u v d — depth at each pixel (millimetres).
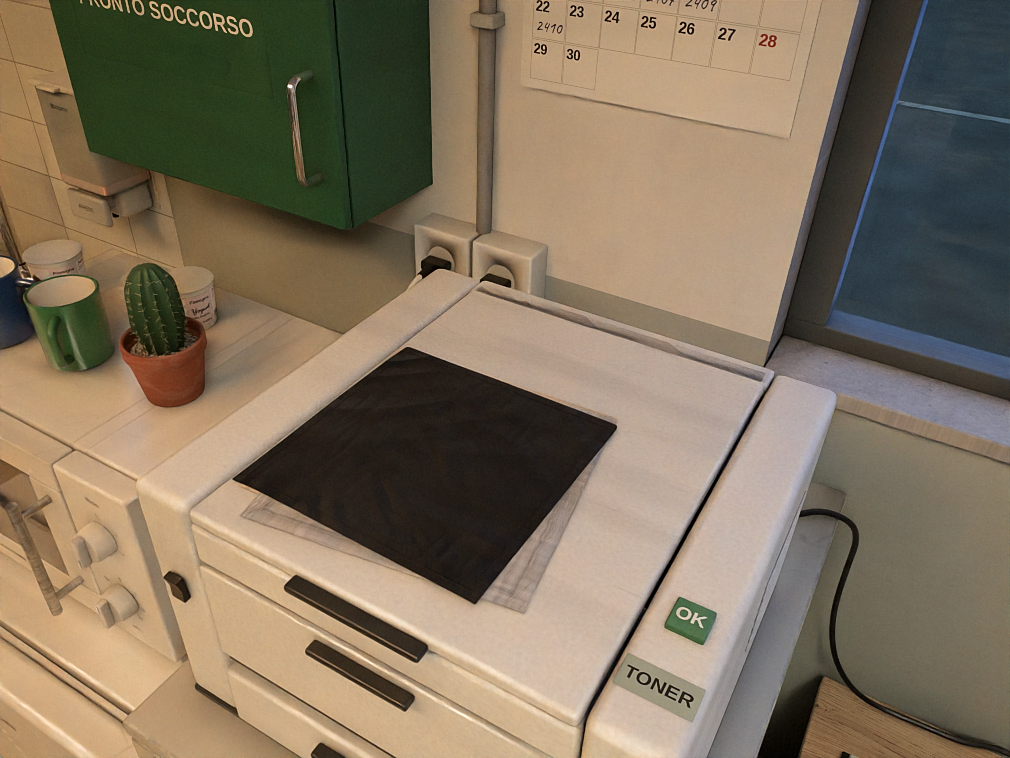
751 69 783
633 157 894
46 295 967
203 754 664
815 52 752
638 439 615
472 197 1031
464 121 982
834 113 799
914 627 1013
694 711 432
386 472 572
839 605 1055
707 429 628
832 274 924
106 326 973
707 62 800
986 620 956
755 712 711
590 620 478
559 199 968
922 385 909
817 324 964
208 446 593
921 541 948
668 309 967
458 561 507
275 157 927
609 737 423
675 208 899
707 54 797
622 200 927
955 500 901
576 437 609
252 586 546
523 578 500
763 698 722
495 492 559
